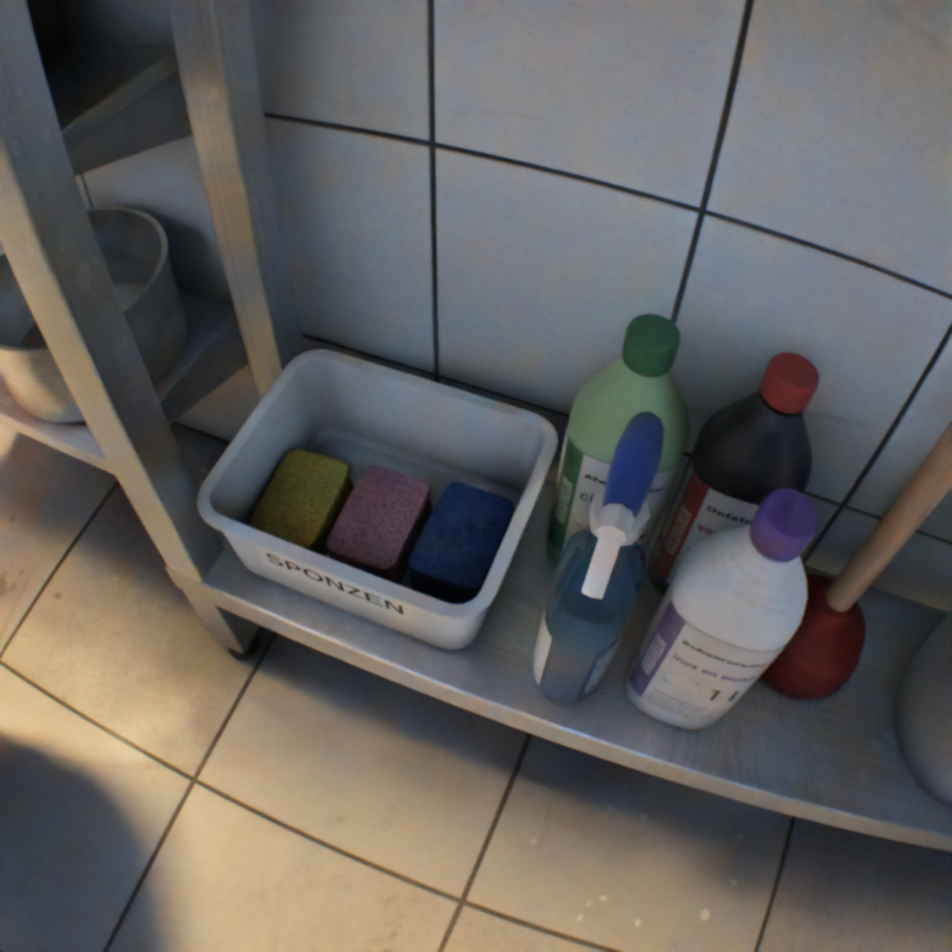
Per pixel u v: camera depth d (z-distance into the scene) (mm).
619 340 621
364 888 679
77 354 436
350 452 743
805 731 582
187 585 678
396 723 786
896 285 477
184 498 592
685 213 508
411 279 657
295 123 571
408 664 620
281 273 629
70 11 543
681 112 452
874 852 685
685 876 686
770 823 716
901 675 609
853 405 571
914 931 622
